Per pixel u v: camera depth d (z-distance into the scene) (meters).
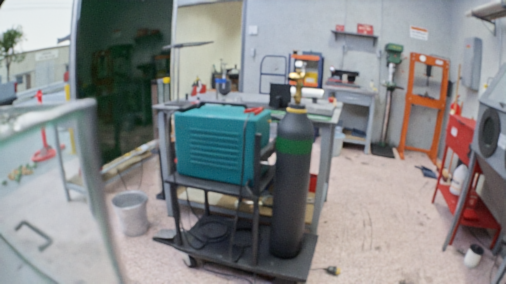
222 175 1.397
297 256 1.567
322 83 4.136
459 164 2.656
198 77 5.908
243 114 1.335
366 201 2.545
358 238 2.009
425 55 3.217
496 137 1.173
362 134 3.978
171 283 1.498
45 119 0.169
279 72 4.261
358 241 1.974
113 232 0.274
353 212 2.356
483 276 1.504
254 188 1.302
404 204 2.508
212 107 1.486
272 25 3.998
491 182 1.333
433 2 3.134
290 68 3.801
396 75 3.777
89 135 0.224
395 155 3.853
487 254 1.726
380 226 2.159
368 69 3.871
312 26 3.849
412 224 2.183
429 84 3.663
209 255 1.531
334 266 1.652
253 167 1.339
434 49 3.433
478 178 2.283
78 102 0.221
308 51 3.788
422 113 3.861
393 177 3.100
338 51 3.895
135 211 1.777
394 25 3.491
